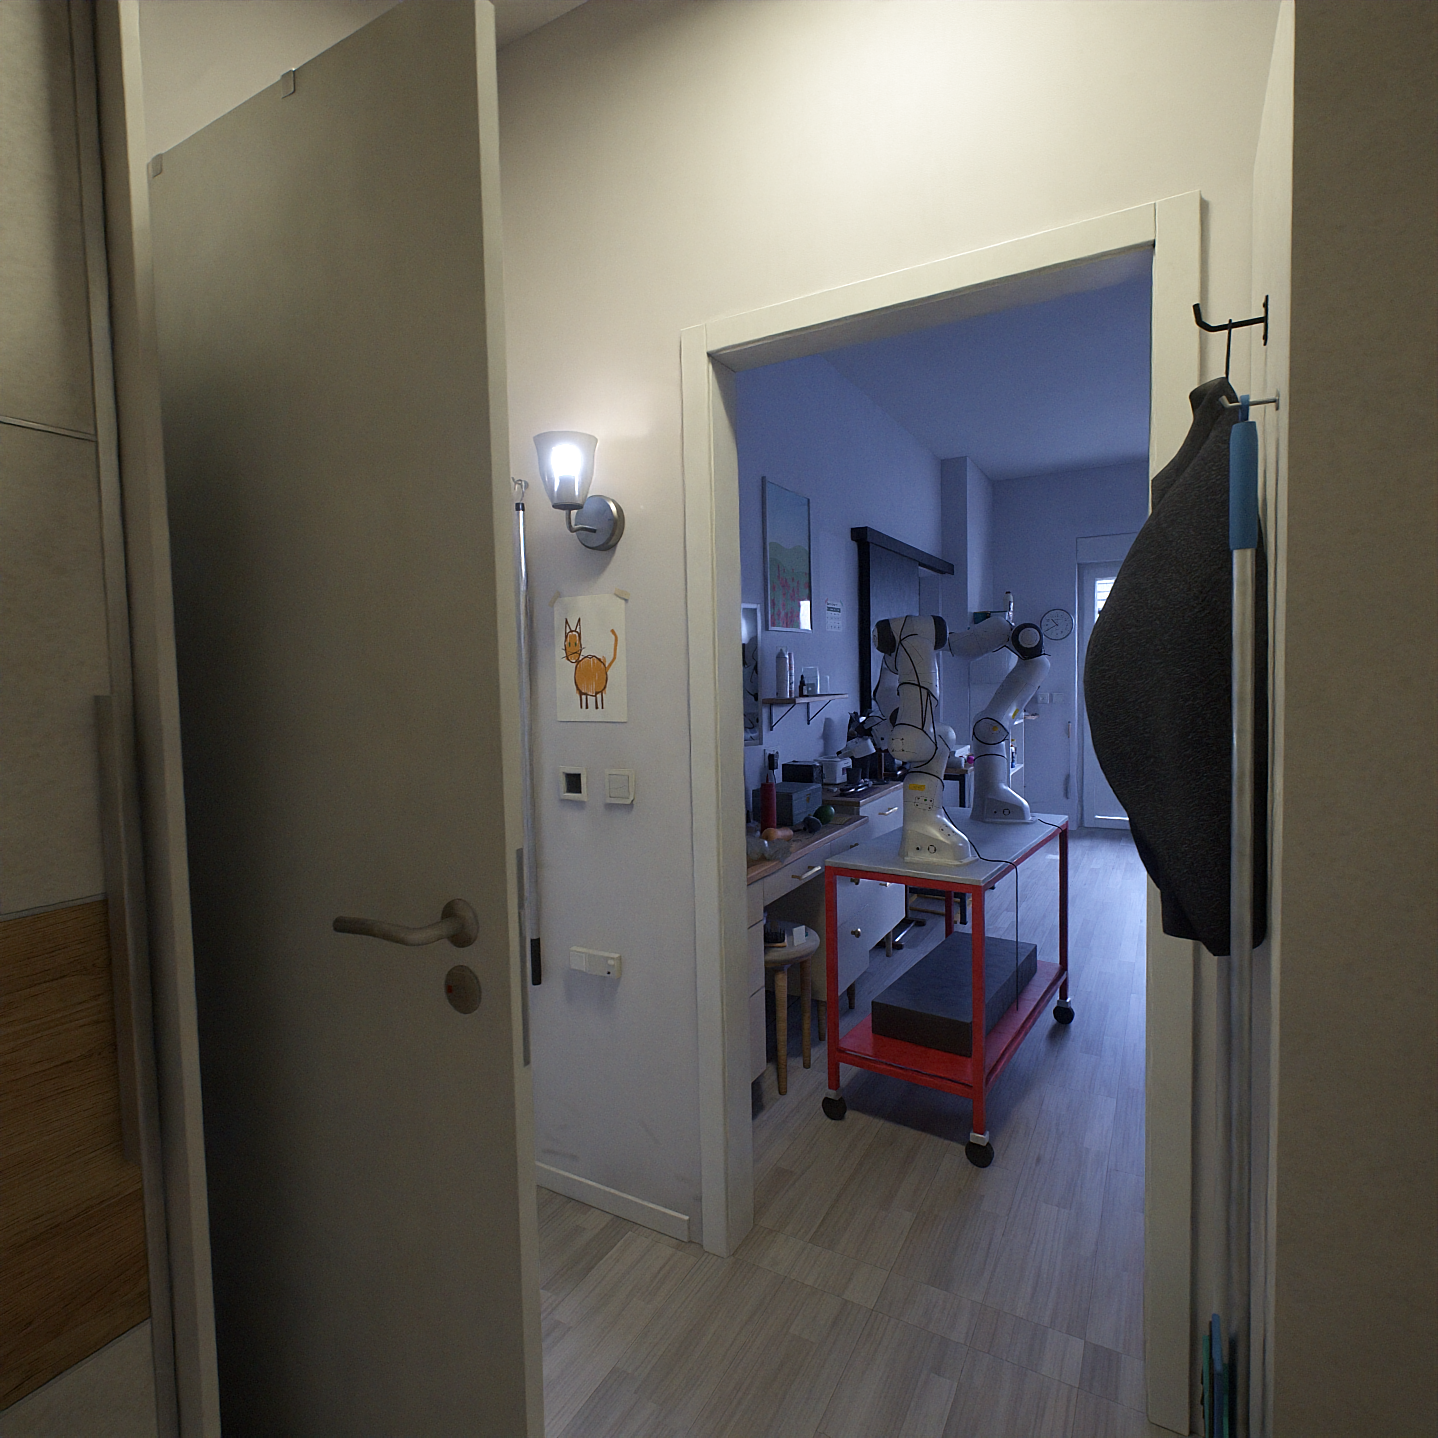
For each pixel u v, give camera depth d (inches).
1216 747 38.97
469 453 32.12
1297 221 32.16
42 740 31.82
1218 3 49.15
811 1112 94.80
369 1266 38.30
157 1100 35.41
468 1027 34.04
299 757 38.70
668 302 69.32
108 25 32.65
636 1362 60.86
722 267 66.61
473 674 32.71
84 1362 33.14
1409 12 30.17
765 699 130.72
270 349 37.99
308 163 35.89
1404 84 30.35
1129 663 42.18
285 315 37.30
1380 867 32.05
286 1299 41.89
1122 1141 87.62
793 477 142.58
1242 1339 38.18
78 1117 32.95
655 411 70.60
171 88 54.12
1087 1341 61.82
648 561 71.86
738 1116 72.78
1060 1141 87.89
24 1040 31.38
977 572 241.43
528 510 78.36
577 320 74.17
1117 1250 71.35
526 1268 33.58
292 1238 41.31
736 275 66.03
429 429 33.14
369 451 35.01
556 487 67.99
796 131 62.80
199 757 42.99
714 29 65.73
